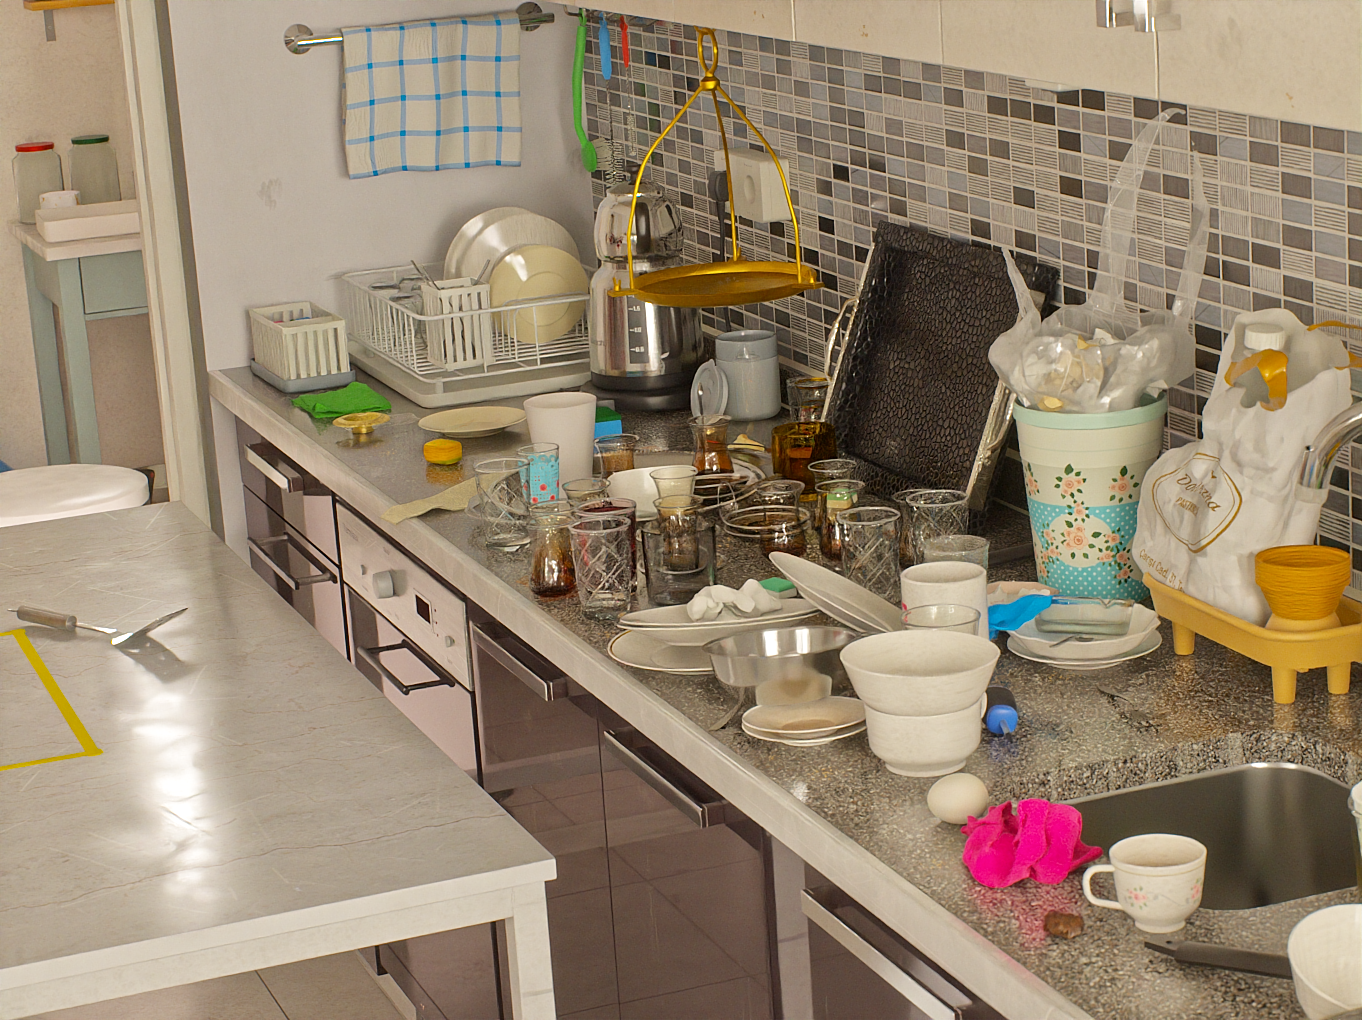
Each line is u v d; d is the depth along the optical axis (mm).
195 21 4552
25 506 4759
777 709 2792
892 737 2618
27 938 2876
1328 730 2681
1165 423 3194
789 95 4018
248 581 4103
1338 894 2310
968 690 2598
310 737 3419
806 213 4023
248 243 4651
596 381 4194
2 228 6489
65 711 3578
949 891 2369
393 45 4585
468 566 3426
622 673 2987
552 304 4445
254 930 2889
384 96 4595
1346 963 2062
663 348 4143
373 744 3380
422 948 4054
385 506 3740
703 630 2918
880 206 3796
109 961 2842
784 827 2594
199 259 4628
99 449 6179
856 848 2473
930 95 3613
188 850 3084
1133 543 2983
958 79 3535
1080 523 3067
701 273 3957
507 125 4675
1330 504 2914
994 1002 2235
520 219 4488
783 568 3003
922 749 2611
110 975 2855
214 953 2889
